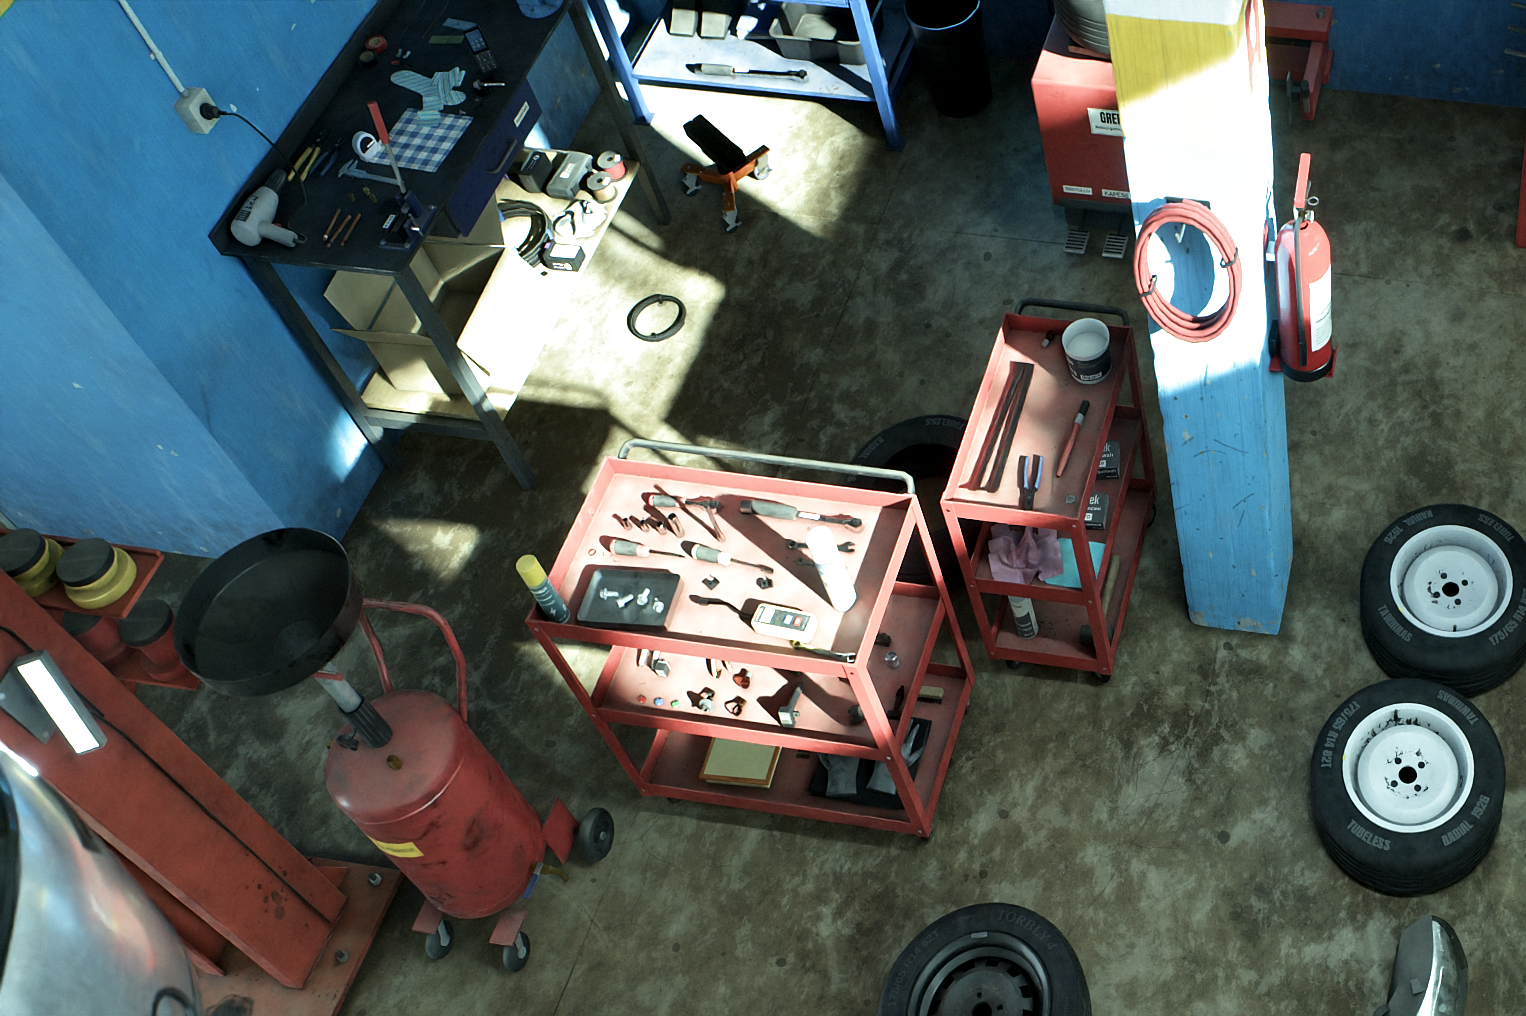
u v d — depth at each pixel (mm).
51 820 1977
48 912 1899
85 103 3971
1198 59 3255
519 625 4827
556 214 5381
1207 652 4732
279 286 4559
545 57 5774
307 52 4665
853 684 3741
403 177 4558
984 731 4603
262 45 4499
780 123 6016
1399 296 5485
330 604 3498
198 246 4355
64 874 1946
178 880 3757
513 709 4670
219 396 4479
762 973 4225
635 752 4586
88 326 4173
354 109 4720
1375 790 4303
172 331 4300
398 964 4256
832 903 4327
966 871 4370
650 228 5728
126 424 4493
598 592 3867
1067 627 4639
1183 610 4813
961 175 5846
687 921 4307
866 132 5980
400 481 5131
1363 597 4630
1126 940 4256
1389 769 4359
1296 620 4787
